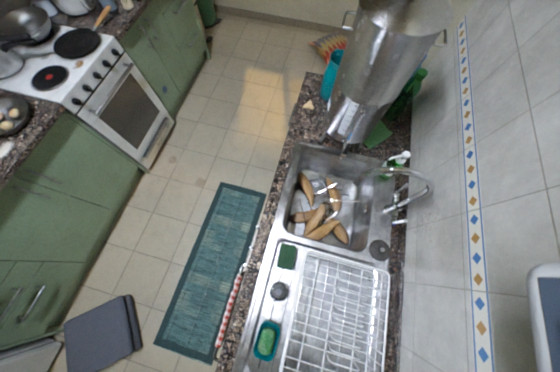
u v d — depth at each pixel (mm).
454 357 502
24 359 1219
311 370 718
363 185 1090
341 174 1149
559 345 196
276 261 845
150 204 1830
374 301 792
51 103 1115
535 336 219
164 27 1696
